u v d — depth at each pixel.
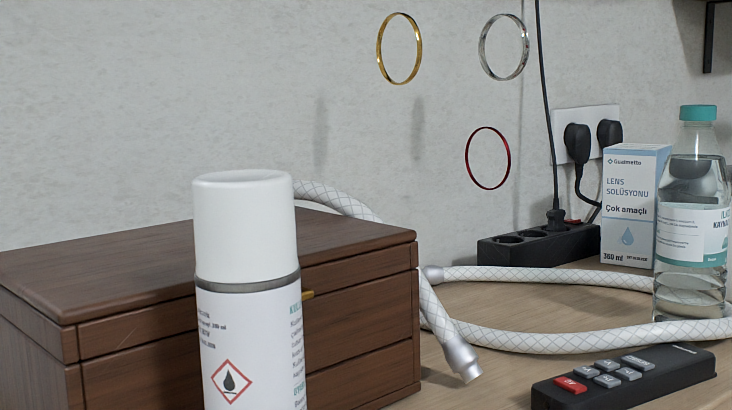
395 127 0.893
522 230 0.975
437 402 0.577
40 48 0.636
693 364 0.589
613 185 0.931
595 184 1.162
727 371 0.617
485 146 0.995
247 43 0.757
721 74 1.363
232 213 0.365
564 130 1.088
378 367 0.552
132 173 0.699
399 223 0.917
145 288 0.431
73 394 0.401
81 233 0.677
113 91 0.679
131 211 0.703
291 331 0.389
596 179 1.162
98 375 0.410
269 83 0.779
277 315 0.380
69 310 0.397
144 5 0.686
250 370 0.379
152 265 0.483
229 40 0.744
